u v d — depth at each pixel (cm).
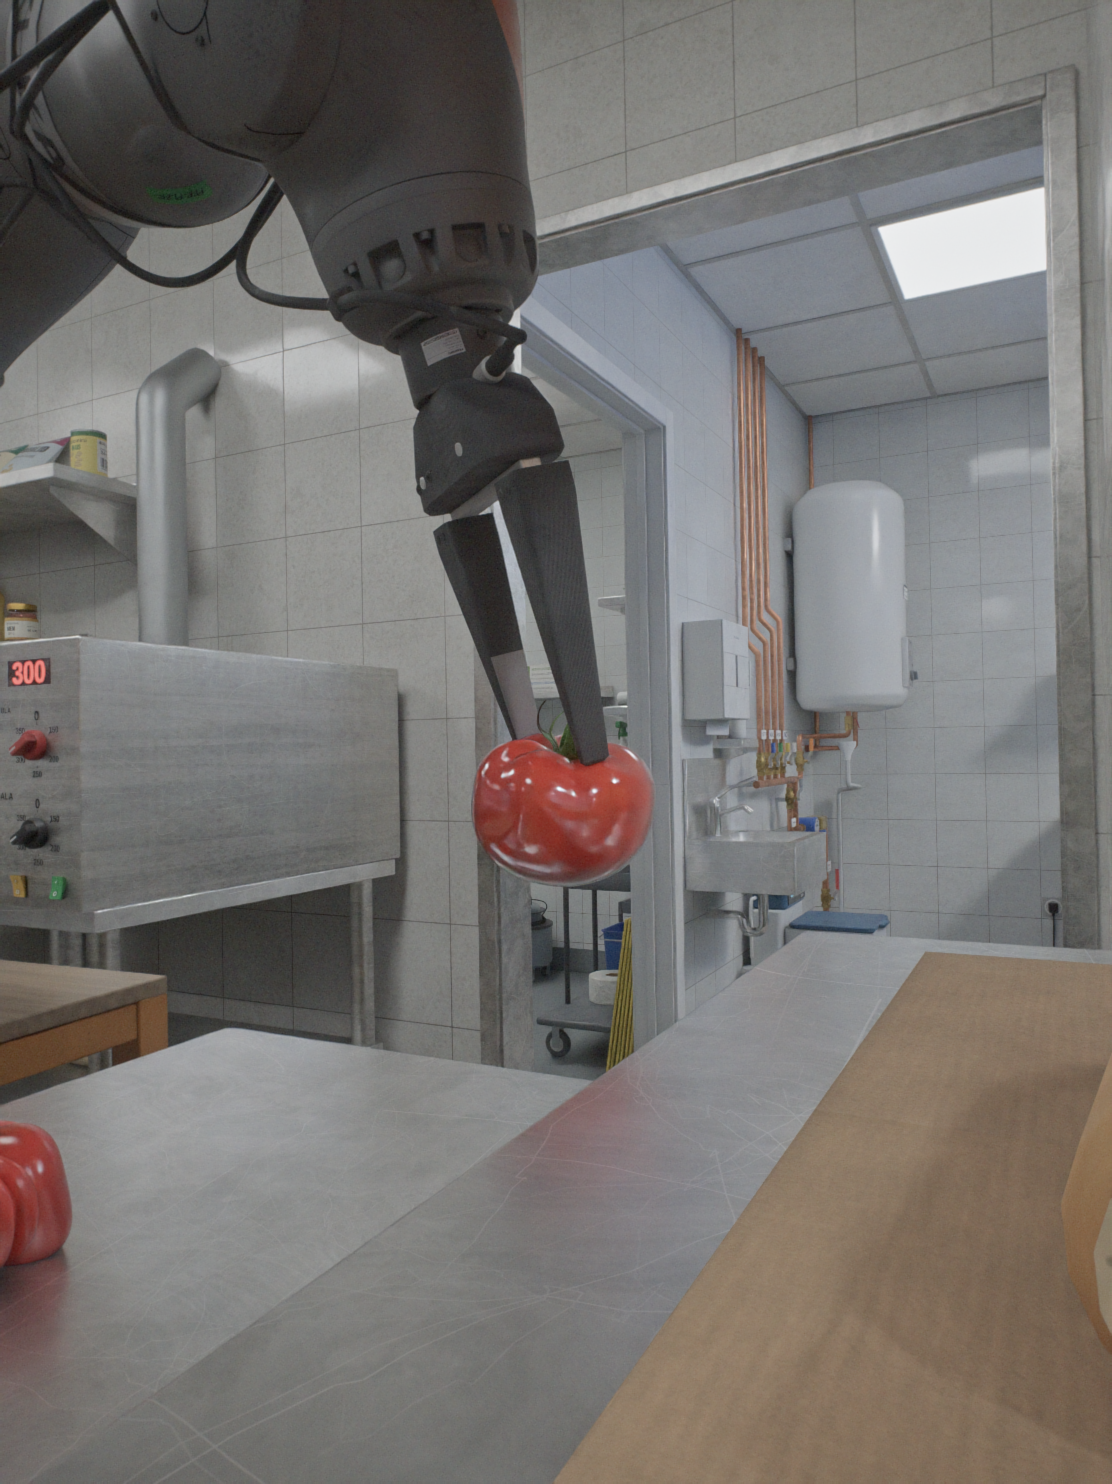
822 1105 25.2
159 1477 13.3
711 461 341.9
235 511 224.1
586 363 251.4
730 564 358.4
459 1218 20.5
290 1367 15.6
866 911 452.2
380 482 206.0
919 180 270.2
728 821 349.5
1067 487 147.8
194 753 152.4
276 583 218.5
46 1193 47.7
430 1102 68.4
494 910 192.0
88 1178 57.1
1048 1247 17.9
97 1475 13.3
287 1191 54.9
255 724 163.9
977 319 359.9
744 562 361.7
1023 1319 15.7
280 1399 14.8
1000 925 427.1
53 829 137.1
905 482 445.2
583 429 475.7
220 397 226.2
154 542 211.3
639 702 303.5
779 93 168.7
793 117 167.6
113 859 139.2
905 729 444.9
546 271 200.8
